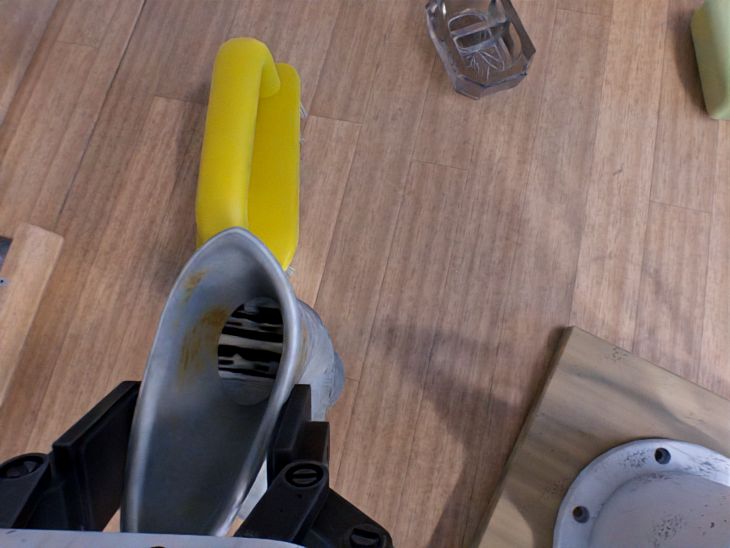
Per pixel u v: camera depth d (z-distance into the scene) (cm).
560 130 32.6
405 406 29.1
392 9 35.8
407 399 29.2
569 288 30.1
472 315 30.1
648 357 28.8
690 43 33.5
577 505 25.1
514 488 26.4
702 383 28.2
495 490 27.3
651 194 31.1
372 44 35.2
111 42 36.9
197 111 34.9
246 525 9.8
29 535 8.5
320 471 11.8
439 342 29.8
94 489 12.7
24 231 30.3
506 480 26.6
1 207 34.2
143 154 34.4
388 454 28.5
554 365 27.9
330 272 31.4
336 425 29.1
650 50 33.6
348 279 31.2
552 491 26.2
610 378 27.4
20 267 29.8
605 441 26.7
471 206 31.8
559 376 27.6
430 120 33.4
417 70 34.4
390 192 32.4
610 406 27.1
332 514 10.9
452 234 31.4
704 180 31.1
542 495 26.2
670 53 33.4
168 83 35.6
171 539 8.5
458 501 27.6
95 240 33.0
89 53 36.8
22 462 11.9
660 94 32.7
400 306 30.5
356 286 31.0
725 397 27.9
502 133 32.8
